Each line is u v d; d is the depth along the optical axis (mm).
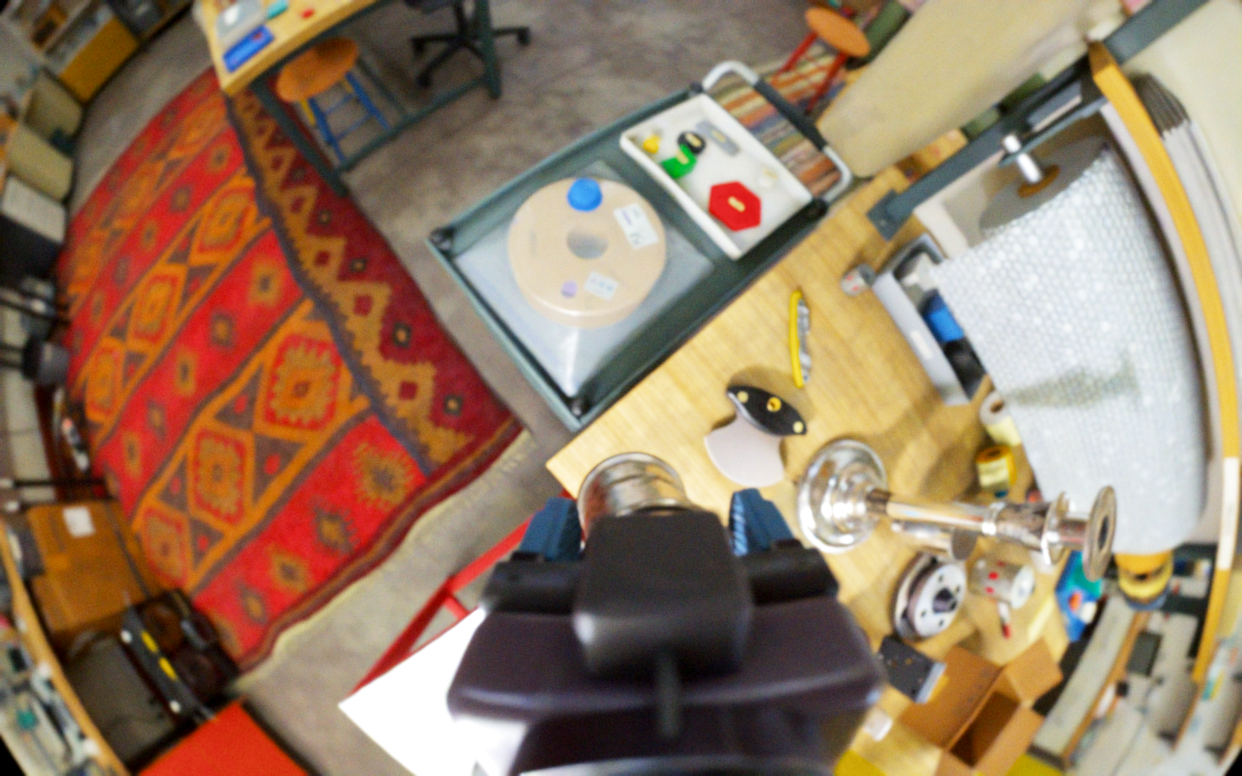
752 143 622
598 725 51
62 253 914
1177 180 74
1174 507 154
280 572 1038
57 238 827
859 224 494
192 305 1110
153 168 1125
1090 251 176
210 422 1070
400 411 1205
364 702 443
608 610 63
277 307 1180
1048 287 226
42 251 740
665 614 62
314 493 1115
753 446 410
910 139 282
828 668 62
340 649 1036
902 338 476
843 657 64
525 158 1408
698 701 60
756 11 1791
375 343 1224
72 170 957
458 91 1268
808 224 632
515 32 1427
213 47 546
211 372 1097
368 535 1125
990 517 216
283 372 1156
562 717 59
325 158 1291
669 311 571
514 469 1240
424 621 814
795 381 441
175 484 994
